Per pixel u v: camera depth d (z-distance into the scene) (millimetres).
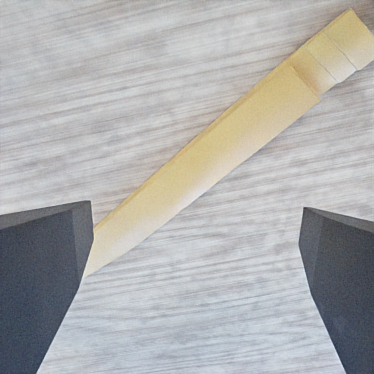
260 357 220
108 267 169
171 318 194
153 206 143
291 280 179
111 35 109
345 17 105
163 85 119
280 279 178
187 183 137
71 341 203
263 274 176
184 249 164
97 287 177
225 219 154
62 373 223
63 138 129
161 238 159
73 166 136
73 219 87
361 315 73
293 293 185
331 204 151
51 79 116
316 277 91
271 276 177
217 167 134
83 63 114
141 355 214
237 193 146
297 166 139
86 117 124
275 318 197
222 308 190
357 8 107
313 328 204
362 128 131
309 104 120
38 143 130
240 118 122
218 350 214
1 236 63
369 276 70
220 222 155
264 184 144
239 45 112
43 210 83
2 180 138
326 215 88
